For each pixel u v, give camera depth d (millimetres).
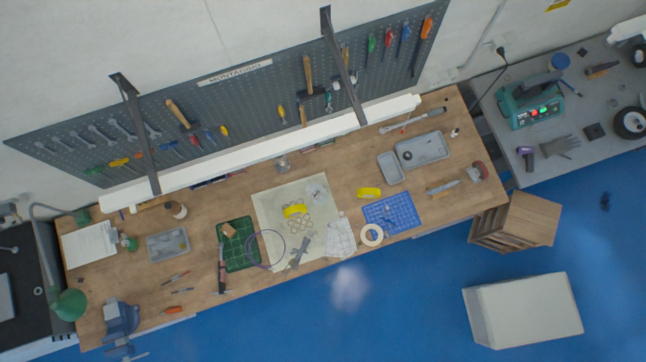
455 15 2072
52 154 1966
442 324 3375
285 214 2589
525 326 2958
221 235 2675
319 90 2235
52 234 2783
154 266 2644
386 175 2732
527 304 2991
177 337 3403
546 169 2721
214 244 2666
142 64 1633
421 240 3531
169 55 1636
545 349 3313
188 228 2693
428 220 2667
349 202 2706
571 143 2742
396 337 3361
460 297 3419
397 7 1845
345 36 1892
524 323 2963
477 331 3258
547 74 2563
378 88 2533
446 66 2604
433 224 2660
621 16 2790
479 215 3461
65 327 2594
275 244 2656
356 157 2773
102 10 1326
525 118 2717
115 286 2622
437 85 2685
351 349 3349
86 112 1802
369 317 3401
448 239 3528
